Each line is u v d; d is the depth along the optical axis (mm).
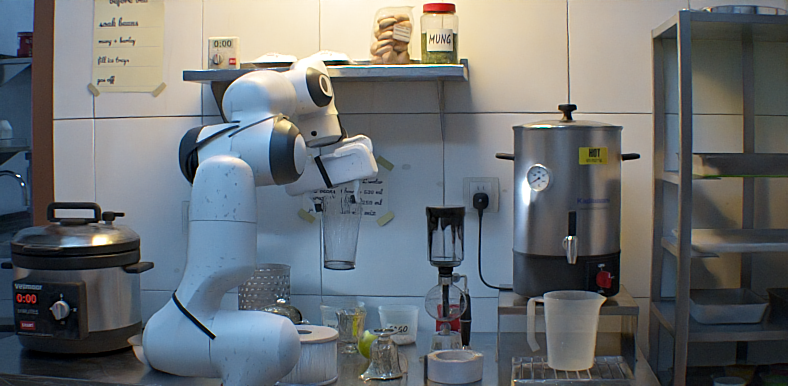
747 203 2233
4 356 2006
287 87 1705
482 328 2343
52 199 2462
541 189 1979
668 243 2142
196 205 1483
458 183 2330
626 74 2263
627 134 2272
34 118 2456
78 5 2422
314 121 2010
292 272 2393
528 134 2003
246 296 2237
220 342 1445
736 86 2231
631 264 2289
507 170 2314
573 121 1999
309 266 2386
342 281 2378
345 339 2121
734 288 2147
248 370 1442
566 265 1972
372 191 2354
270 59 2201
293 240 2387
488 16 2296
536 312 1993
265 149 1555
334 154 2022
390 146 2344
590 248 1971
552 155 1968
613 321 2303
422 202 2342
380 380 1880
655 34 2175
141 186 2428
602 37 2265
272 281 2230
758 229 2192
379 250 2362
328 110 2023
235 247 1470
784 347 2252
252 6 2365
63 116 2445
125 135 2426
